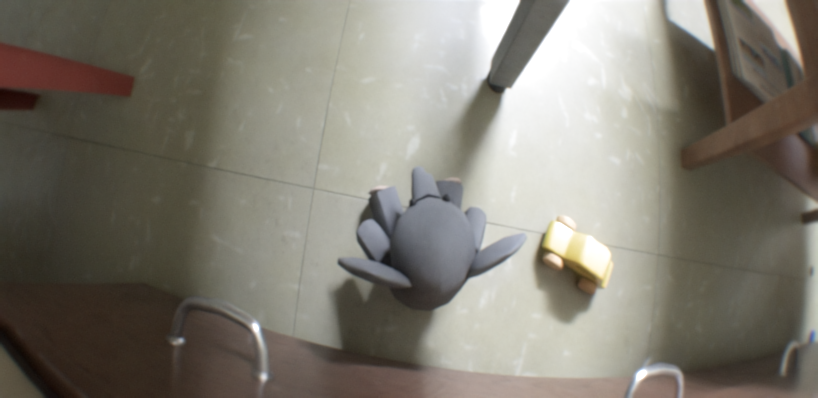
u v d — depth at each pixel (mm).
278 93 513
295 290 473
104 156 498
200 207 488
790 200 502
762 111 289
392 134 505
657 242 486
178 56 524
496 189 496
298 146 502
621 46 537
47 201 484
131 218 483
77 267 468
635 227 490
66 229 477
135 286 381
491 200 494
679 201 497
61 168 494
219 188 492
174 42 528
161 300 372
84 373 131
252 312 468
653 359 457
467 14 536
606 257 421
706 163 449
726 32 399
